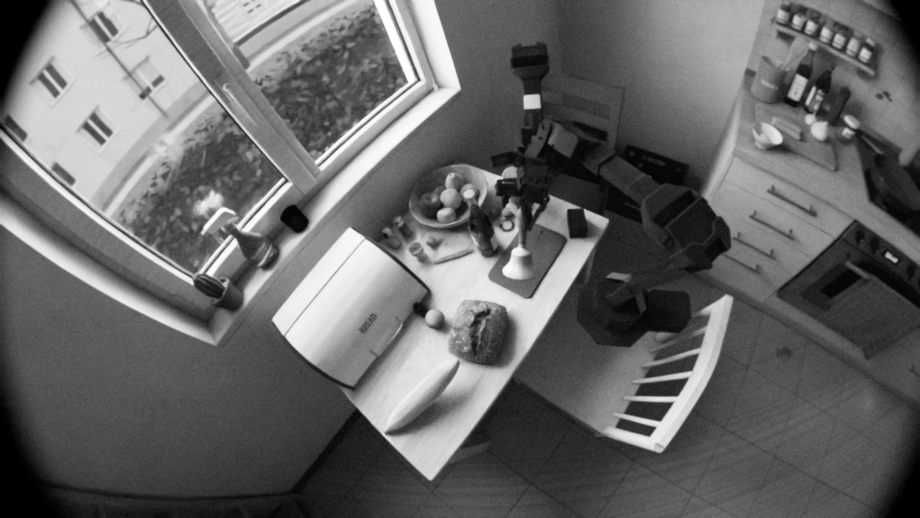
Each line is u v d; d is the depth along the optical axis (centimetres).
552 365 99.0
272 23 54.7
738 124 77.0
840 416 80.3
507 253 91.7
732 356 117.9
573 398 91.8
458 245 98.6
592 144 47.3
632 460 109.5
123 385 49.0
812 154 61.8
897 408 62.4
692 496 92.9
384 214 106.0
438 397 75.2
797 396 96.0
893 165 46.9
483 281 89.7
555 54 144.4
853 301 63.0
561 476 114.0
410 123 100.8
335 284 79.5
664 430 48.8
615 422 84.4
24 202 24.6
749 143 71.9
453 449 67.5
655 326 69.9
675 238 35.7
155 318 54.6
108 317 43.4
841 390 86.1
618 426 118.9
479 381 75.0
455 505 116.5
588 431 121.3
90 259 42.5
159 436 60.5
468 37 96.0
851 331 69.4
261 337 84.3
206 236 63.4
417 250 97.3
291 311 77.8
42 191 27.5
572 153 47.3
